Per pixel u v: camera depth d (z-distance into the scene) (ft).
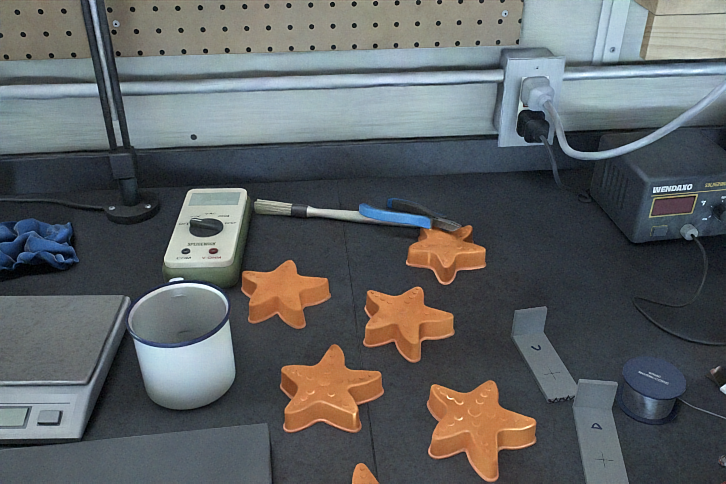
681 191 2.635
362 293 2.511
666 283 2.565
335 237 2.809
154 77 2.927
